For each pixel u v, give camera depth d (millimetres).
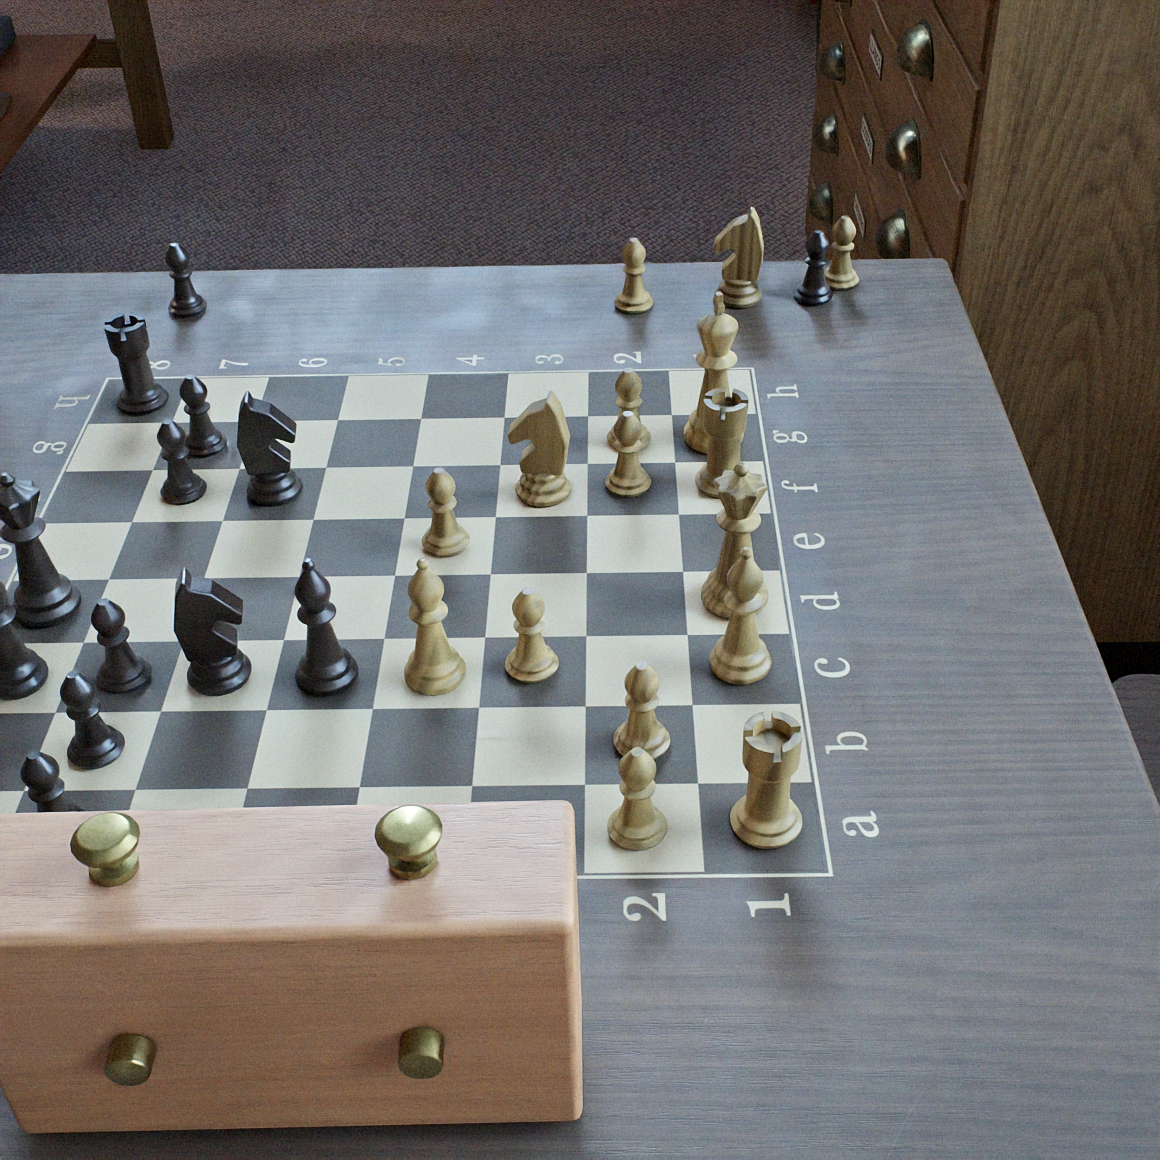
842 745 680
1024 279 1380
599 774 669
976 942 594
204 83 3302
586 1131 534
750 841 632
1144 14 1229
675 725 692
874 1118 536
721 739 684
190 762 680
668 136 3021
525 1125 536
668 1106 541
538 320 989
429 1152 529
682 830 642
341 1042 498
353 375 940
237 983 478
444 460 864
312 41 3495
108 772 676
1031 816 645
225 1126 529
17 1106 520
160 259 2647
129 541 811
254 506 833
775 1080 548
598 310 998
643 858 631
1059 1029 562
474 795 661
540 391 920
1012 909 606
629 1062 555
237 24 3598
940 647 730
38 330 993
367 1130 536
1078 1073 548
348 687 715
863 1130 532
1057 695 702
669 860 630
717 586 746
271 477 825
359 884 477
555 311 998
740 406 799
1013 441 868
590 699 707
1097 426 1481
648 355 951
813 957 590
